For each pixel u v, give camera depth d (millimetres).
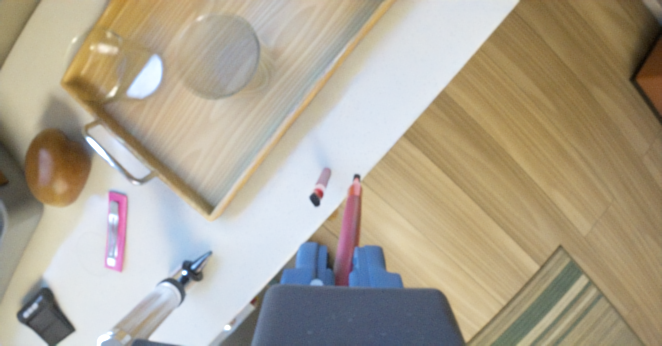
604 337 1344
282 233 459
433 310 65
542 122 1259
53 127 457
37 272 487
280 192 453
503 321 1350
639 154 1250
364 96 435
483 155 1284
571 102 1244
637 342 1342
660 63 1031
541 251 1315
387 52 428
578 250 1308
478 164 1289
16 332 506
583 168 1270
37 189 398
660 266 1299
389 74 431
